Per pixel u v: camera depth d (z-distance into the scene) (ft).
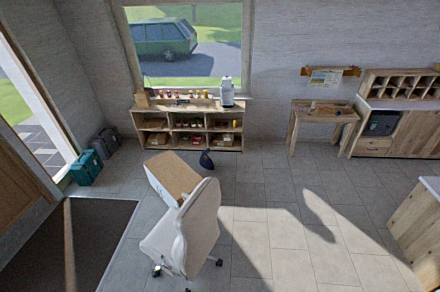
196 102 10.359
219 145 11.260
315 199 8.726
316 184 9.363
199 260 5.495
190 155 11.226
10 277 6.704
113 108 11.580
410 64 8.964
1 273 6.810
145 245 5.146
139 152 11.564
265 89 10.198
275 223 7.926
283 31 8.595
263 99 10.528
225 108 9.864
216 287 6.302
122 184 9.726
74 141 10.001
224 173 10.096
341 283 6.285
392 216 7.408
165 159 8.774
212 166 10.016
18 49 7.470
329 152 11.055
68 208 8.720
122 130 12.482
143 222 8.125
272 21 8.408
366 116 9.102
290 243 7.297
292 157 10.840
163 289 6.300
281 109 10.782
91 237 7.668
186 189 7.462
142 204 8.801
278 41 8.842
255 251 7.120
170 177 7.948
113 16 9.158
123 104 11.370
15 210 7.576
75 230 7.912
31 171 7.941
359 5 7.859
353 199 8.658
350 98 10.104
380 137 9.729
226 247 7.262
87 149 10.060
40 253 7.270
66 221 8.233
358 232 7.527
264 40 8.864
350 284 6.259
